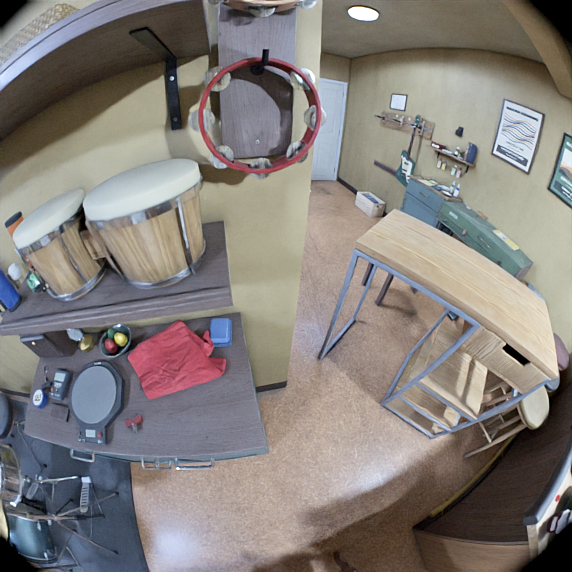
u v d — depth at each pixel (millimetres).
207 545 556
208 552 520
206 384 521
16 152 177
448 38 769
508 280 669
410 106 1909
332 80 2790
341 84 2868
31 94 81
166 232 263
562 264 723
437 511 510
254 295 669
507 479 403
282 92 297
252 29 200
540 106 452
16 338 490
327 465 961
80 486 594
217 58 239
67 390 426
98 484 662
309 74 252
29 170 223
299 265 628
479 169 1378
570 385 505
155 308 288
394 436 1051
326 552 547
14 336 479
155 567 344
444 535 342
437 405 949
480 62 742
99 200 200
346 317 1752
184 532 596
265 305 714
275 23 197
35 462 533
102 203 196
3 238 267
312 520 714
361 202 3206
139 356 527
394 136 2396
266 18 187
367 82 2431
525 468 348
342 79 2786
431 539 395
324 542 600
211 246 397
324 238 2595
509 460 551
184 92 269
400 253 753
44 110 164
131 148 307
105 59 120
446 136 1615
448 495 663
